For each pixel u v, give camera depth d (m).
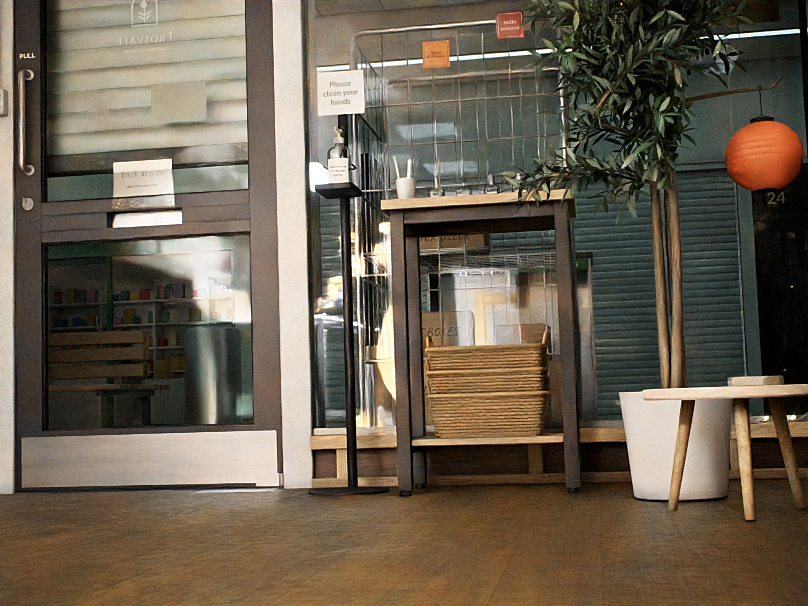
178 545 2.276
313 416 3.795
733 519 2.424
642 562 1.845
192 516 2.882
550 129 11.857
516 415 3.308
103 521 2.825
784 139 2.935
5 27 4.055
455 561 1.924
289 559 2.016
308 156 3.890
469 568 1.839
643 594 1.549
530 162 11.864
